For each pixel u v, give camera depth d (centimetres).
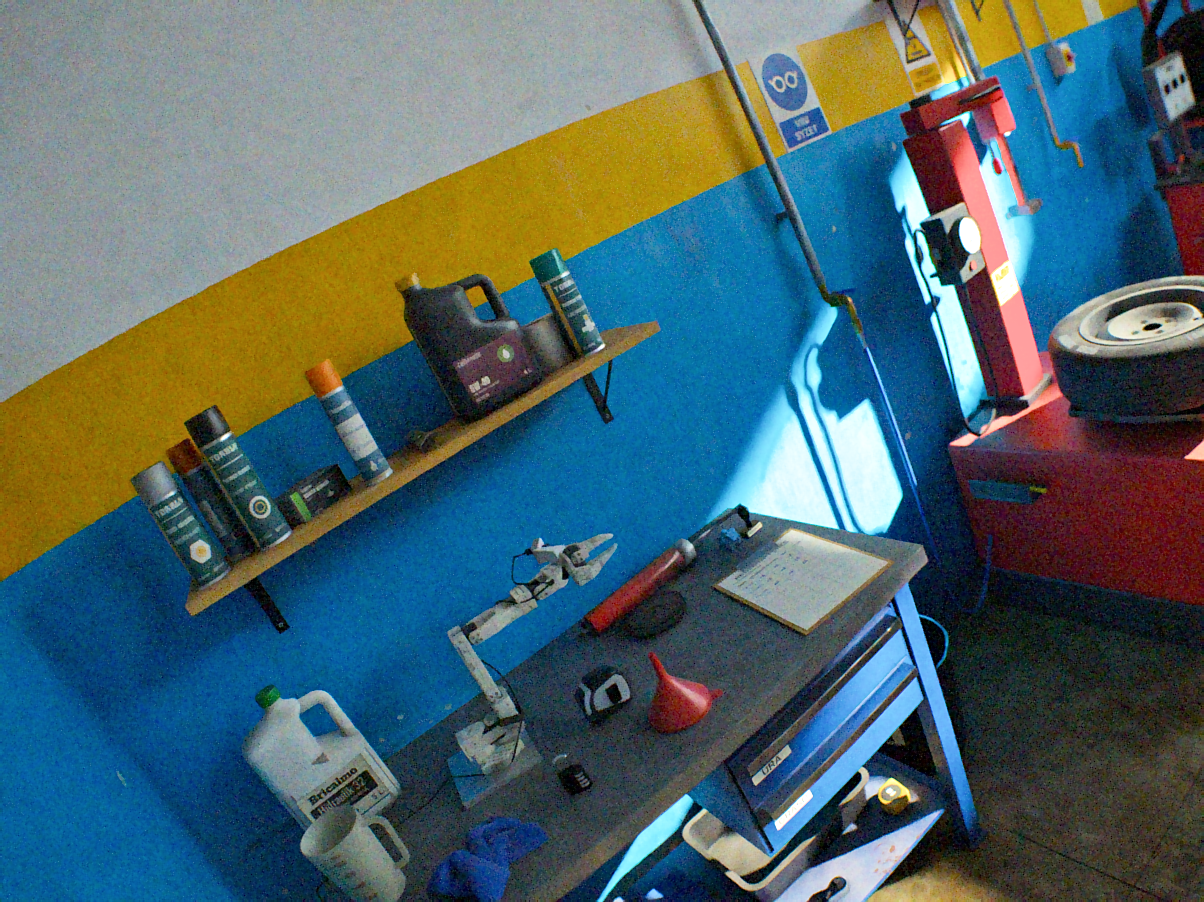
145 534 120.8
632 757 113.0
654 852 176.4
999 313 201.3
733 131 180.0
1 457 108.1
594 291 162.8
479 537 152.0
